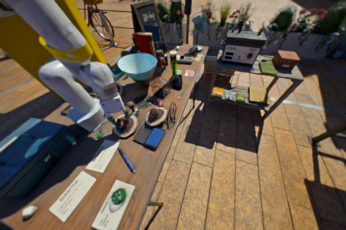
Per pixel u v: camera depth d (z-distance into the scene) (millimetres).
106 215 348
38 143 412
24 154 387
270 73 1048
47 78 367
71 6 1256
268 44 2244
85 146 497
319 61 2232
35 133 438
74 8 1329
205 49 1082
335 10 1825
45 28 258
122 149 486
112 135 528
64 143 470
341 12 1791
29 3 230
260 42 973
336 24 1866
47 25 256
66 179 418
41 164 408
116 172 430
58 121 583
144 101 660
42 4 241
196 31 951
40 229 338
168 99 670
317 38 2006
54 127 453
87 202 375
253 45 1006
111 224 335
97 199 380
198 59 962
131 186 394
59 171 436
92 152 480
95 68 355
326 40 1991
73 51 297
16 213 361
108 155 469
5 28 1086
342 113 1517
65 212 359
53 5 256
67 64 353
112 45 3029
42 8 242
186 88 729
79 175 423
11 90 1935
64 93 418
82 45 308
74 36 292
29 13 238
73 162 455
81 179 416
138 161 454
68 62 343
